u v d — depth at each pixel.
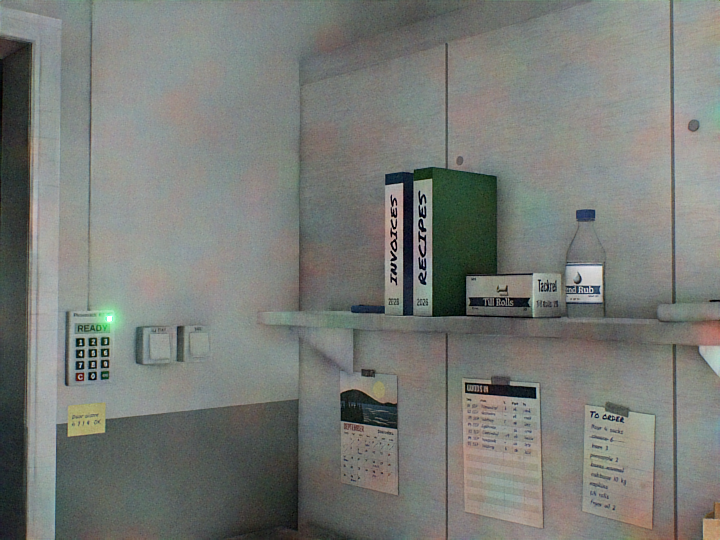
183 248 2.126
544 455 1.735
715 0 1.489
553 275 1.605
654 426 1.554
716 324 1.286
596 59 1.665
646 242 1.577
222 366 2.197
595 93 1.665
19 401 1.878
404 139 2.056
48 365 1.870
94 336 1.930
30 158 1.870
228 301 2.213
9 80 1.966
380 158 2.117
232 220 2.227
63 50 1.926
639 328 1.322
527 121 1.785
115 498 1.989
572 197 1.699
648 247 1.574
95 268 1.967
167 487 2.082
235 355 2.225
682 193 1.527
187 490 2.120
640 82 1.593
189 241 2.138
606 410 1.628
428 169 1.689
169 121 2.106
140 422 2.037
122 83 2.022
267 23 2.316
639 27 1.597
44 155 1.873
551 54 1.744
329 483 2.236
